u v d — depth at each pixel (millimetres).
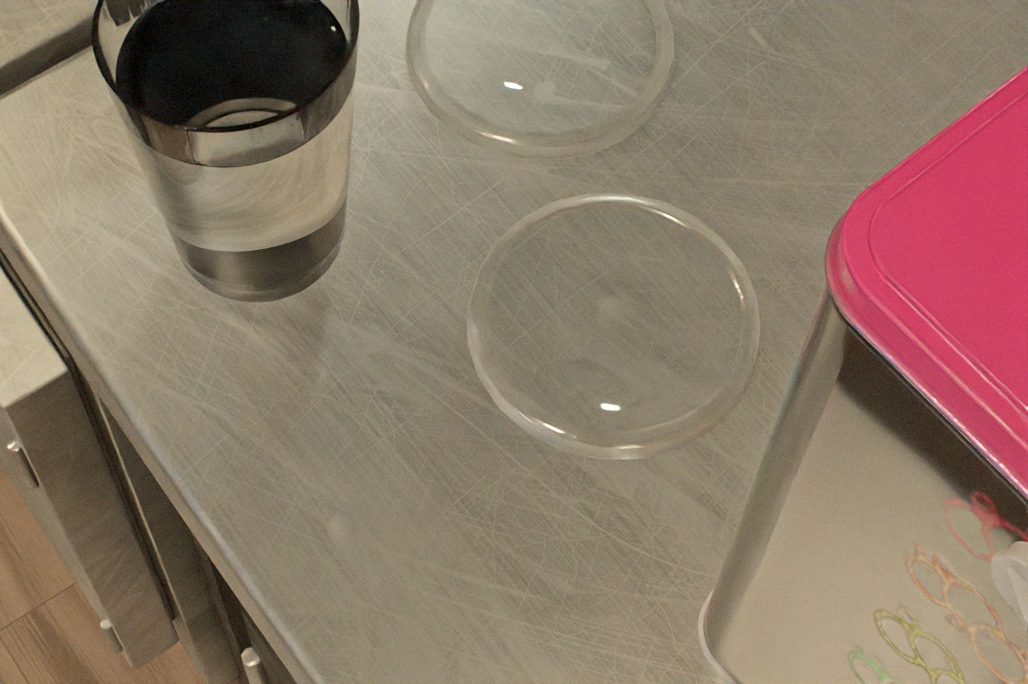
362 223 650
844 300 376
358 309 634
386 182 659
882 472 407
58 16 703
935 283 365
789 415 435
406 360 625
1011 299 364
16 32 699
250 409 615
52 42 701
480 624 582
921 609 432
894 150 673
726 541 598
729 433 616
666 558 594
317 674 573
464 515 599
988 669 421
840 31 698
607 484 606
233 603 1106
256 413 614
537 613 584
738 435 616
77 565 1112
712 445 614
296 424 613
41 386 899
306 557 590
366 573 589
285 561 590
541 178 662
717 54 691
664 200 659
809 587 480
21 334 912
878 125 678
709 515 602
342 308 634
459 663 575
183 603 1213
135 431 614
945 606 421
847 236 372
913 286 365
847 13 703
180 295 634
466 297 638
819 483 437
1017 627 397
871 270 369
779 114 679
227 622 1189
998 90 391
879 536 428
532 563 592
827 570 464
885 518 419
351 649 576
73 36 706
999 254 369
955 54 695
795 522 462
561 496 603
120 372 620
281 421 613
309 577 587
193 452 607
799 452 437
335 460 607
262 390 618
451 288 639
